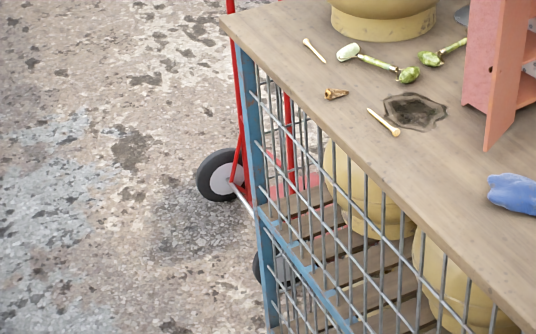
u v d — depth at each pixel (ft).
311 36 4.408
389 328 4.471
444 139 3.473
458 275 4.002
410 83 3.899
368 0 4.035
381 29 4.242
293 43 4.352
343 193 3.990
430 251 4.143
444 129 3.539
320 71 4.065
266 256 5.813
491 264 2.802
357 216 4.952
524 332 2.612
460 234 2.946
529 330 2.579
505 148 3.384
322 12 4.661
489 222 2.991
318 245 5.098
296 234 4.946
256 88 4.938
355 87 3.904
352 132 3.571
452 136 3.488
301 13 4.670
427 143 3.457
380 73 4.004
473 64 3.506
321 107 3.770
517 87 3.353
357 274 4.851
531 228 2.946
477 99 3.570
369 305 4.629
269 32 4.487
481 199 3.109
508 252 2.847
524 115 3.588
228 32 4.616
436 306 4.265
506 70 3.155
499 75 3.104
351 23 4.305
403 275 4.816
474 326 4.280
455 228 2.976
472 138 3.464
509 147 3.388
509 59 3.139
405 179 3.251
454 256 2.898
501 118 3.314
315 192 5.566
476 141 3.443
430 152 3.399
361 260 4.953
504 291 2.689
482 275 2.761
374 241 5.116
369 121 3.637
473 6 3.365
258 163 5.283
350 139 3.525
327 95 3.825
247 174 7.841
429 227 3.011
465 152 3.380
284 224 5.297
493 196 3.031
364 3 4.059
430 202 3.115
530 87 3.632
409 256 4.952
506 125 3.408
